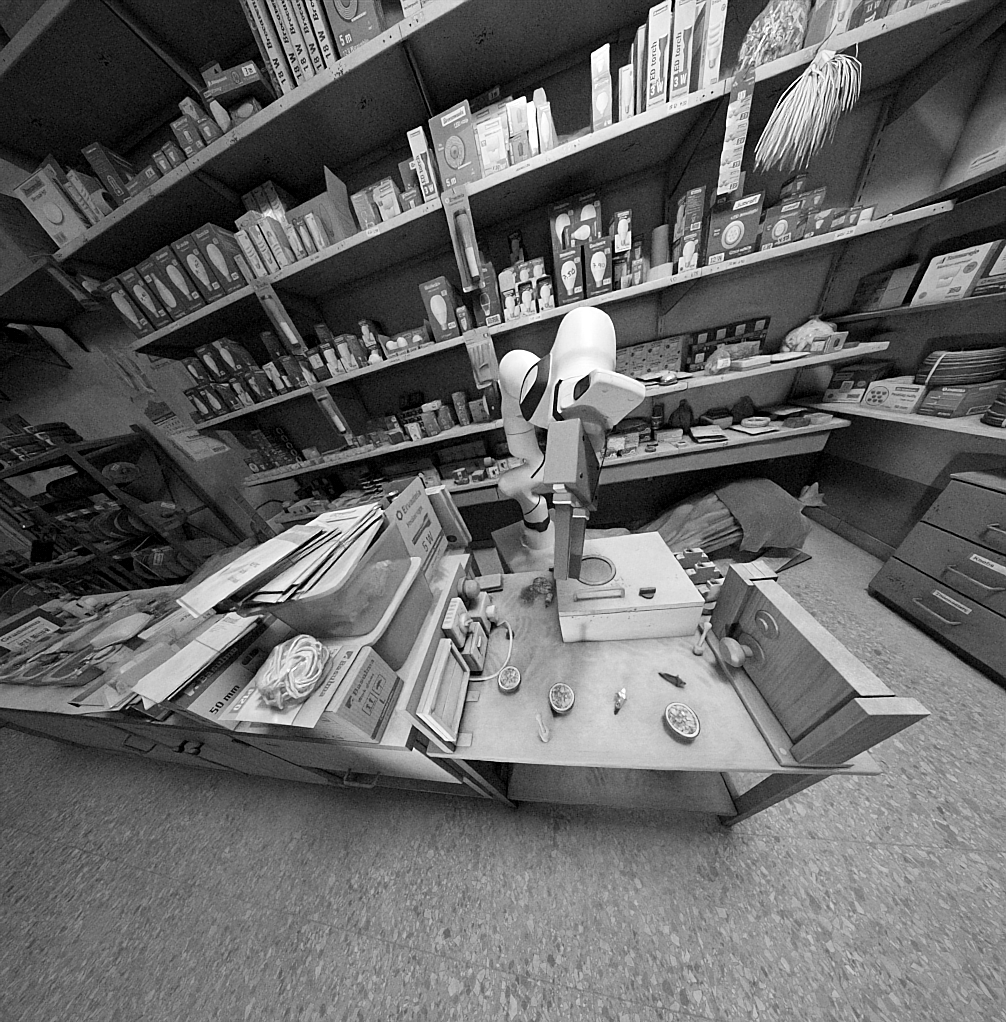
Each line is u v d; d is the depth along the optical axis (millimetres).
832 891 630
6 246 1130
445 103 961
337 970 690
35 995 748
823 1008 521
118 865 981
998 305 899
